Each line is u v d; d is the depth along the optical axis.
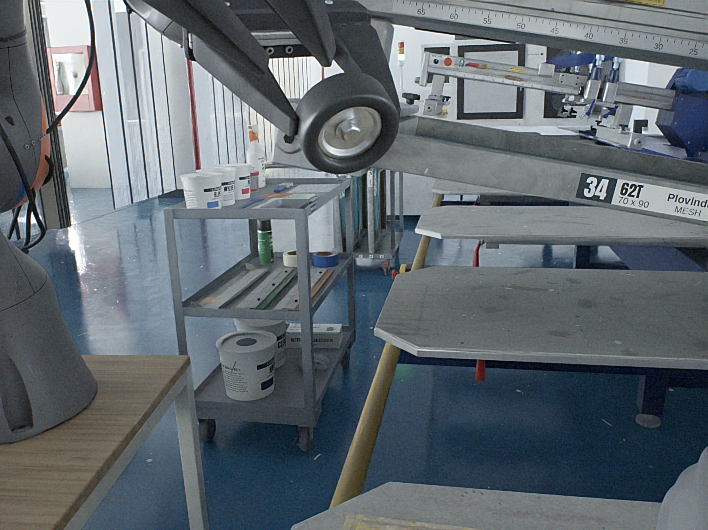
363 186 4.866
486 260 4.657
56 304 0.846
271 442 2.226
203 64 0.402
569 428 2.263
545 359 0.846
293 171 11.114
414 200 6.089
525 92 5.631
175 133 8.067
